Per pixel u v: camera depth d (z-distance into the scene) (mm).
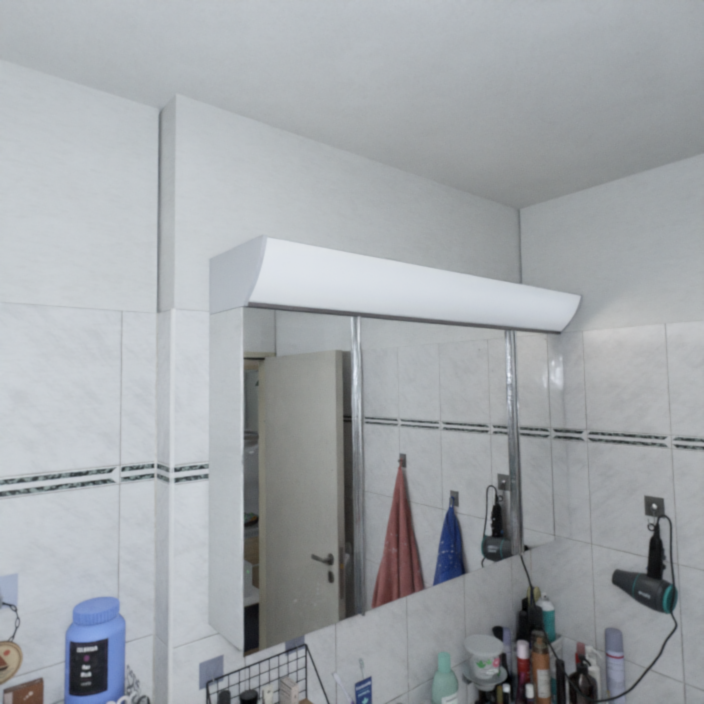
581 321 1756
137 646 1105
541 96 1179
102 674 957
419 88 1140
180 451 1097
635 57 1041
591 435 1710
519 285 1504
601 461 1682
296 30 947
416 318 1336
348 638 1342
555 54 1028
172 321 1103
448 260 1691
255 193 1256
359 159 1474
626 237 1650
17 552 982
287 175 1317
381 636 1412
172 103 1160
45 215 1051
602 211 1711
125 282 1141
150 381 1154
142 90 1132
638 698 1575
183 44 981
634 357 1613
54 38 959
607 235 1696
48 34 948
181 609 1079
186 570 1090
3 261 1001
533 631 1694
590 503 1706
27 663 981
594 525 1694
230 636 1030
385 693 1409
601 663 1664
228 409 1066
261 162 1272
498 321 1538
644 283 1604
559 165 1561
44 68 1049
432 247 1646
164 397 1123
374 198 1501
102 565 1072
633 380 1613
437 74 1089
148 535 1132
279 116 1251
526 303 1555
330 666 1302
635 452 1603
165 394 1119
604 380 1682
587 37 978
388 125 1303
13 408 991
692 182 1510
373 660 1389
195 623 1096
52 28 933
